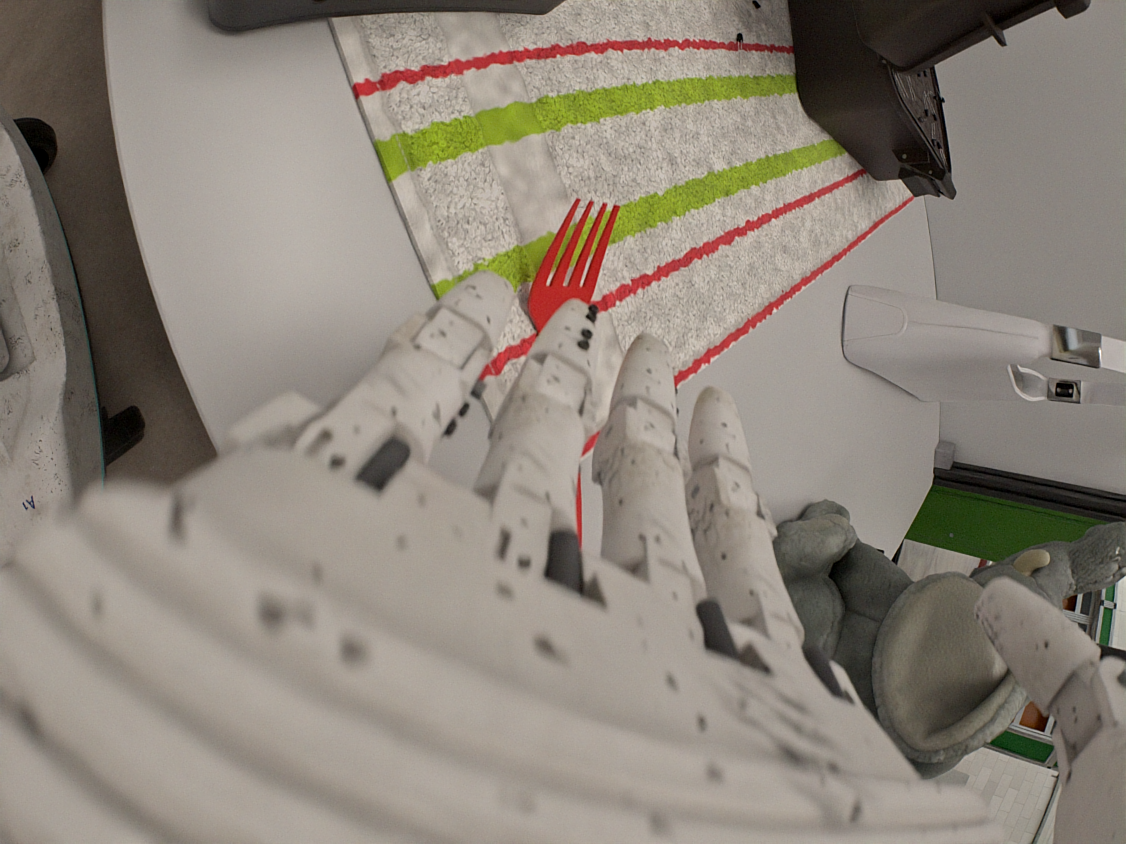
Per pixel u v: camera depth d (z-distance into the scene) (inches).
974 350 11.11
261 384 5.60
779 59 10.84
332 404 2.22
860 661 9.46
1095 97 9.70
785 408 12.40
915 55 7.34
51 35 14.49
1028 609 2.26
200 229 4.84
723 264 10.01
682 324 9.47
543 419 2.99
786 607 2.71
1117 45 7.20
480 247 6.91
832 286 13.44
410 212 6.25
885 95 9.51
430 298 6.76
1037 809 127.07
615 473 3.31
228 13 3.87
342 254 5.97
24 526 11.19
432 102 6.12
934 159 11.45
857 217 14.01
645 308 8.86
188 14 3.95
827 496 14.81
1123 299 12.61
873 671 8.80
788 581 11.39
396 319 6.53
